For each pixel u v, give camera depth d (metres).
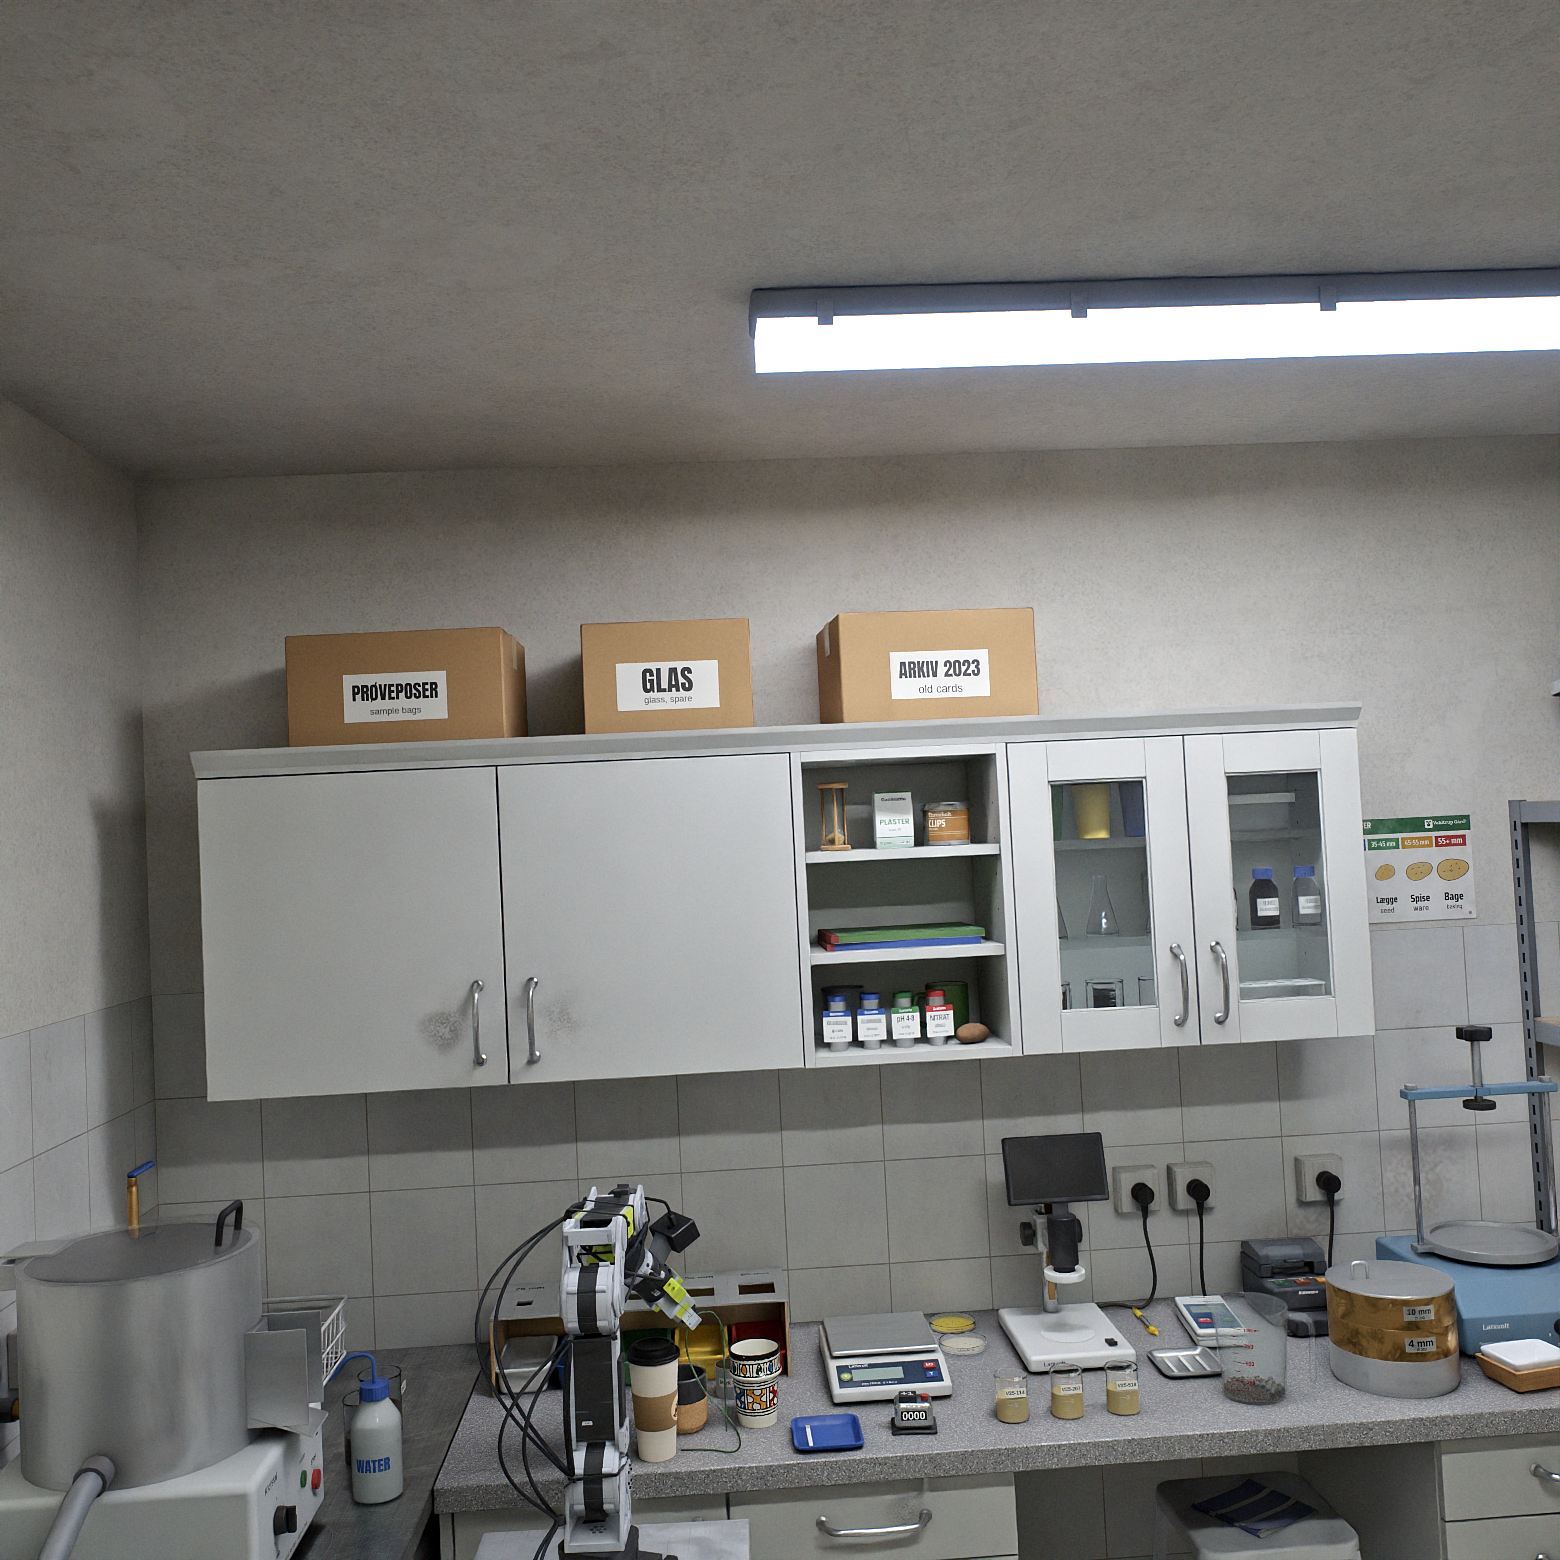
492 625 2.814
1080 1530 2.806
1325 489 2.917
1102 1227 2.832
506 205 1.671
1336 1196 2.814
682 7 1.290
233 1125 2.749
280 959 2.460
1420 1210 2.608
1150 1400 2.333
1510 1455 2.269
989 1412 2.316
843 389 2.427
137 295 1.883
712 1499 2.199
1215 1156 2.850
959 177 1.654
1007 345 1.984
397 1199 2.760
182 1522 1.764
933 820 2.625
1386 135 1.601
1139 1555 2.810
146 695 2.772
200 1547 1.764
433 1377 2.586
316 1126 2.757
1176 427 2.764
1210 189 1.718
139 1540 1.760
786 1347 2.513
